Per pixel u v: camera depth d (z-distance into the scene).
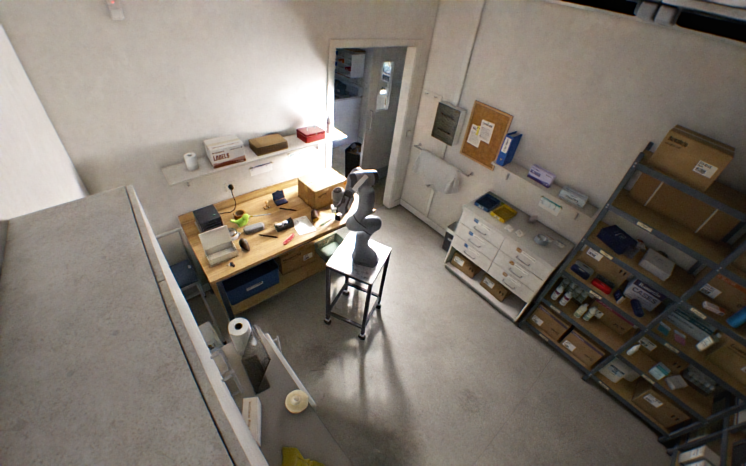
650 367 2.237
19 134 0.966
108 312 0.537
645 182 2.012
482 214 2.902
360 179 2.004
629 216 1.941
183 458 0.388
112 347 0.489
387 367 2.600
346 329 2.841
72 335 0.492
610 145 2.221
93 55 1.463
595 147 2.311
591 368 2.603
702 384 2.070
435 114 3.419
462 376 2.600
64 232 0.673
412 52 3.051
